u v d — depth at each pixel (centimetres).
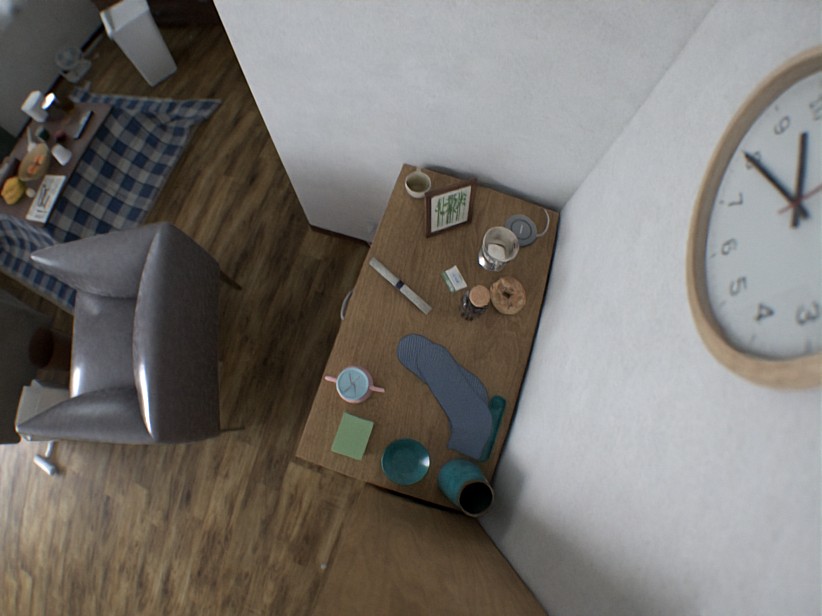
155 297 104.1
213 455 162.5
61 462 158.7
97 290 119.6
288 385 170.0
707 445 26.9
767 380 18.3
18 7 147.5
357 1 59.1
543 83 65.1
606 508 39.1
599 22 47.3
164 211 190.3
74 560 146.0
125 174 185.8
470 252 98.5
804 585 11.8
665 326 40.0
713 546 21.2
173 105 202.8
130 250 110.0
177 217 189.3
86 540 149.4
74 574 143.9
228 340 174.5
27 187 154.5
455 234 99.6
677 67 45.7
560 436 60.5
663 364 38.3
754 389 23.2
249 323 176.2
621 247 58.4
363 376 83.2
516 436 83.3
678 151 44.1
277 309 177.7
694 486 26.5
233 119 203.6
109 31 156.5
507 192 106.2
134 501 156.0
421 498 85.3
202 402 123.6
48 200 151.1
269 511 157.1
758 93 21.9
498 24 55.8
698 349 32.6
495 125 82.1
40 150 154.4
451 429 88.2
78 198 165.0
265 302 178.5
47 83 211.3
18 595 136.3
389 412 89.8
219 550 152.1
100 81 219.5
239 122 202.9
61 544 147.7
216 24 227.6
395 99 84.4
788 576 13.3
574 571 39.2
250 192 191.7
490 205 101.6
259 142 199.1
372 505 71.8
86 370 121.9
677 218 42.2
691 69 41.3
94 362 122.1
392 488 85.8
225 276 160.1
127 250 109.9
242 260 183.2
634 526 32.5
